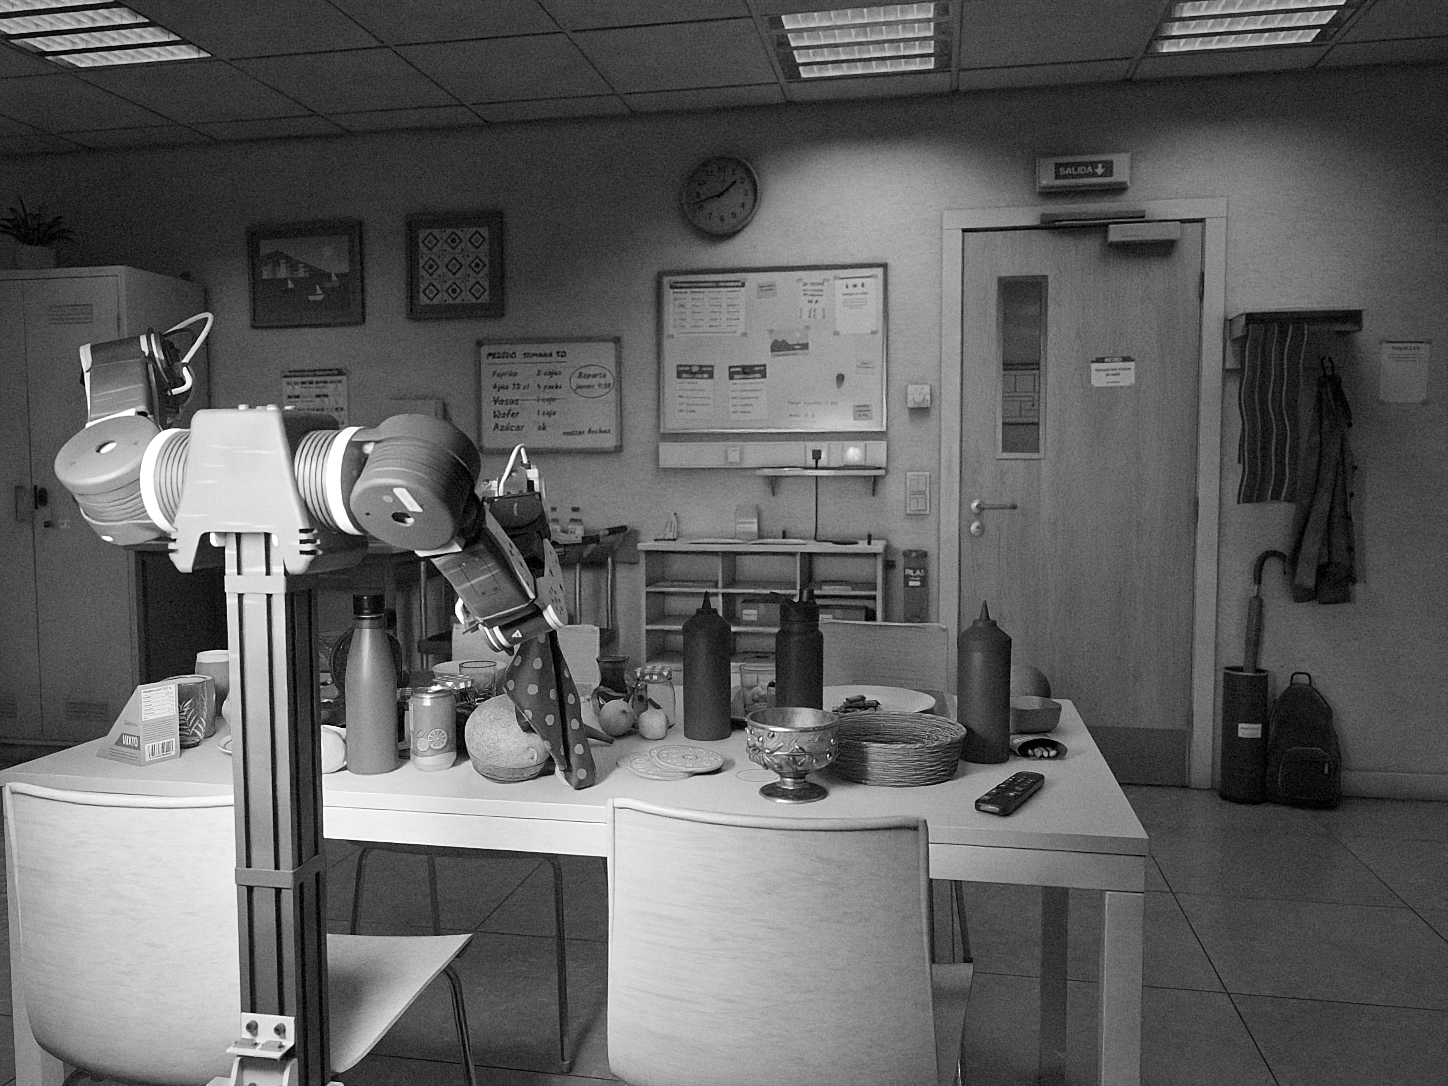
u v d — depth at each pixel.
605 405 4.407
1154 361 4.014
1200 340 3.979
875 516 4.242
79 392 4.307
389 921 2.910
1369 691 3.947
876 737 1.821
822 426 4.246
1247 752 3.873
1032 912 2.954
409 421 1.036
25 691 4.442
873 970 1.212
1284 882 3.159
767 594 4.317
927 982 1.218
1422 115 3.797
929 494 4.190
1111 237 3.960
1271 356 3.741
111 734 1.692
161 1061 1.339
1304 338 3.728
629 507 4.426
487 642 1.195
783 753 1.445
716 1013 1.249
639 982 1.284
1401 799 3.935
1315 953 2.701
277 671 1.066
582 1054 2.248
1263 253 3.921
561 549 1.469
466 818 1.498
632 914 1.277
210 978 1.309
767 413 4.283
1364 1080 2.144
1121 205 3.990
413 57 3.709
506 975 2.599
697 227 4.301
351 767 1.606
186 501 1.044
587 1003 2.462
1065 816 1.409
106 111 4.259
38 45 3.620
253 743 1.076
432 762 1.618
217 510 1.038
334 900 3.052
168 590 4.496
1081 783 1.554
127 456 1.065
